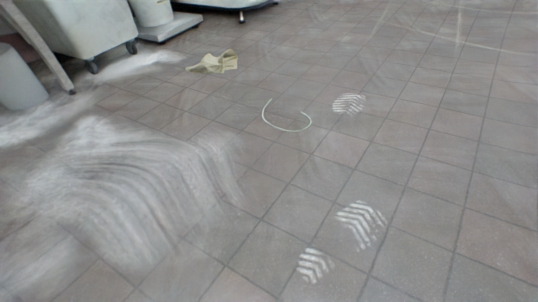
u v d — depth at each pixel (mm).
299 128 1086
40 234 830
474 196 791
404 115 1084
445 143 954
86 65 1557
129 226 822
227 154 1013
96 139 1149
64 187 963
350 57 1479
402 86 1232
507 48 1393
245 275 686
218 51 1691
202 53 1689
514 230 708
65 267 745
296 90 1292
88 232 819
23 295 705
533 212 741
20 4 1417
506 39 1462
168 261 731
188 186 916
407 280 644
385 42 1571
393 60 1411
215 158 1003
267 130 1095
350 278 659
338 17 1925
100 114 1287
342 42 1624
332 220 775
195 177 942
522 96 1103
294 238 745
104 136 1159
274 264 699
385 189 836
